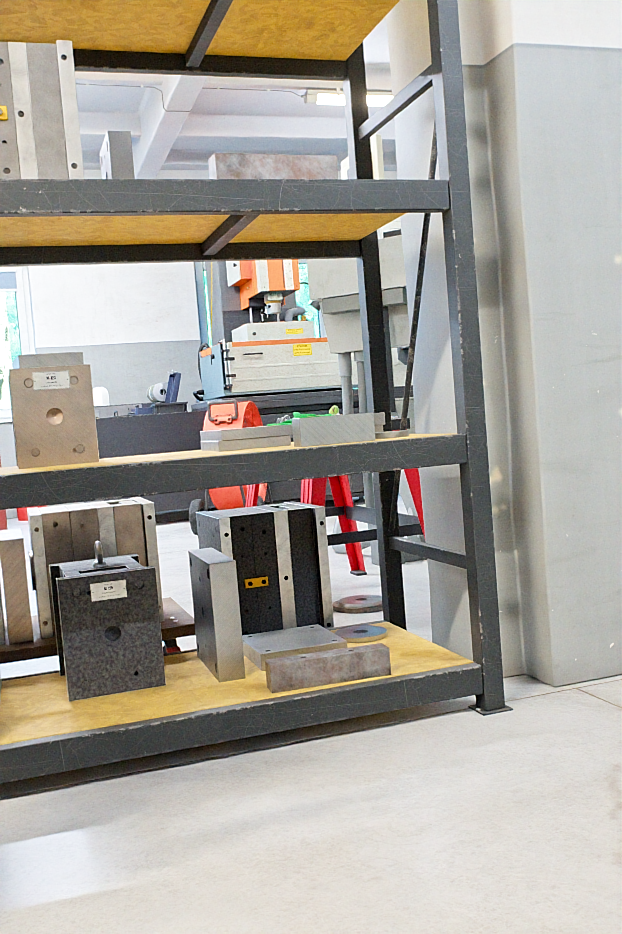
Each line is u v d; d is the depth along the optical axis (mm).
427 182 1818
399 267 4061
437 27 1817
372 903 1197
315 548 2406
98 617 1875
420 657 1984
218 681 1919
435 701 1861
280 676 1810
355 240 2288
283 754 1754
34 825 1522
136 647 1901
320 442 1813
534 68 1956
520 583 2115
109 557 2117
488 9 2016
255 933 1149
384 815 1455
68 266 7655
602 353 2031
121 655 1892
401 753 1712
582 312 2012
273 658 1982
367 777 1612
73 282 7672
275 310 6750
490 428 2087
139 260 2129
